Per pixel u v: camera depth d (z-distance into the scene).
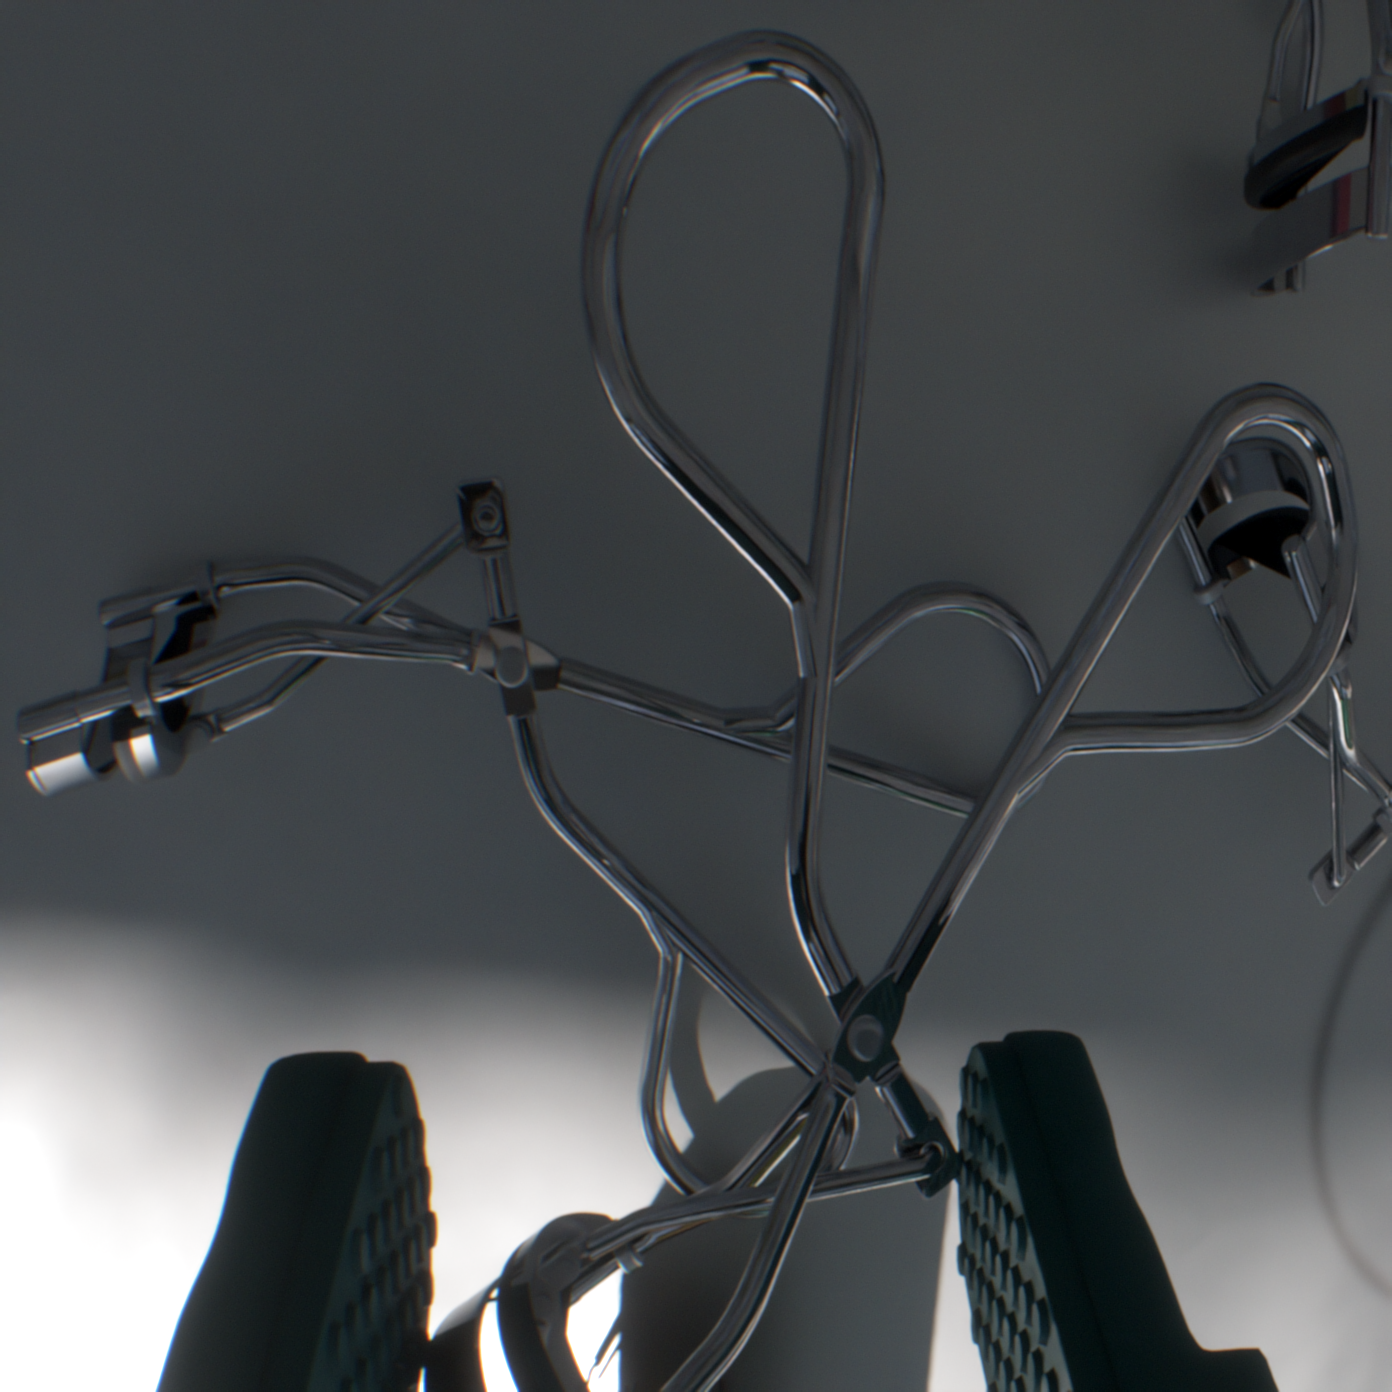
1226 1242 0.199
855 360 0.100
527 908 0.142
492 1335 0.153
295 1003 0.133
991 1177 0.115
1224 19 0.147
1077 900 0.172
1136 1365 0.092
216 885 0.126
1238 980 0.186
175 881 0.123
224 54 0.104
